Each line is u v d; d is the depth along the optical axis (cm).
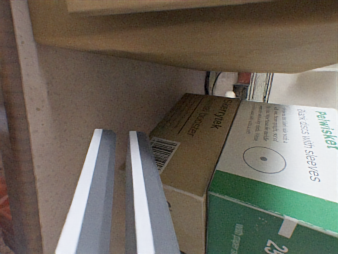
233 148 16.6
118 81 14.9
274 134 17.7
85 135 12.8
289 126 18.6
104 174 5.1
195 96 26.9
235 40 6.1
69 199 12.5
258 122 19.8
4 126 9.3
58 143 11.1
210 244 17.0
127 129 17.1
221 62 14.2
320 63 11.8
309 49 7.1
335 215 10.7
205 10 5.0
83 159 13.0
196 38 6.1
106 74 13.6
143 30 6.1
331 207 11.1
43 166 10.6
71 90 11.3
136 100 17.5
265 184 12.9
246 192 12.5
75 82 11.5
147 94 19.1
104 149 6.2
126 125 16.8
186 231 17.6
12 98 8.9
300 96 189.8
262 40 5.9
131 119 17.3
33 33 8.9
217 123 20.5
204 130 19.8
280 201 11.7
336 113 19.7
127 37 6.6
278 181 13.0
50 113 10.4
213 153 16.7
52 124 10.6
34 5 8.4
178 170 15.6
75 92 11.6
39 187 10.6
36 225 10.9
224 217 13.7
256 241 13.5
